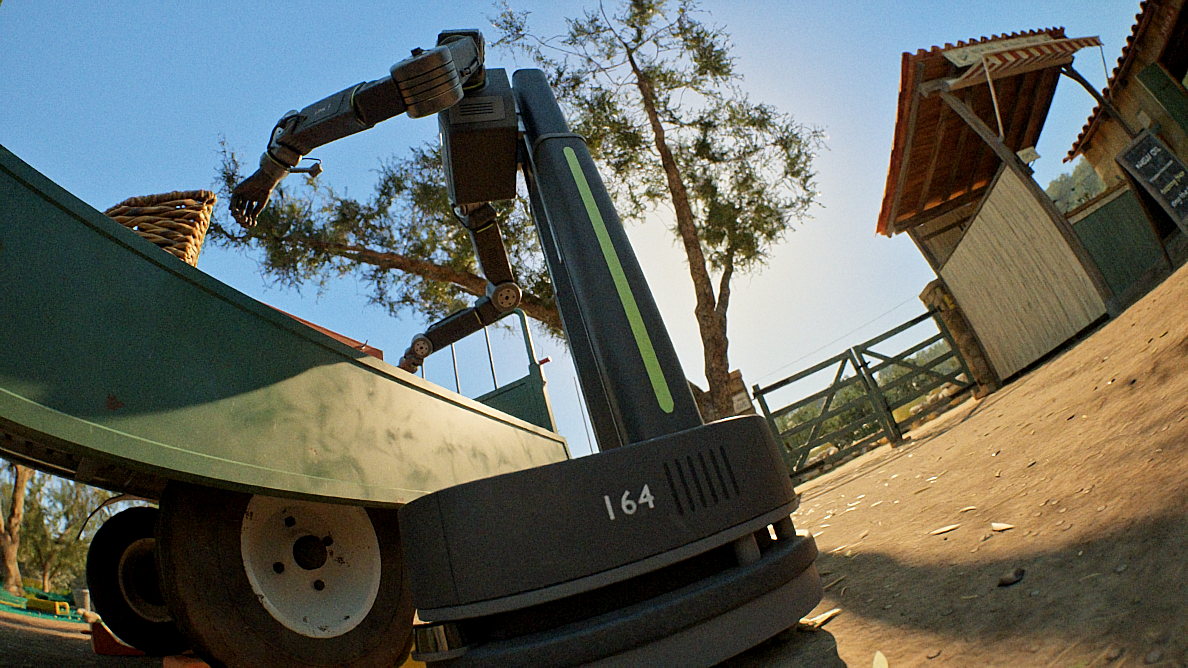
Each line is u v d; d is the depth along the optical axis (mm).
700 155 4373
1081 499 226
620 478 353
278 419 483
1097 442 304
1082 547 163
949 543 384
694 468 367
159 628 665
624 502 343
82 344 229
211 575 340
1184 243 1239
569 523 328
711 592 313
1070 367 1113
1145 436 197
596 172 722
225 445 384
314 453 521
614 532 330
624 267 613
